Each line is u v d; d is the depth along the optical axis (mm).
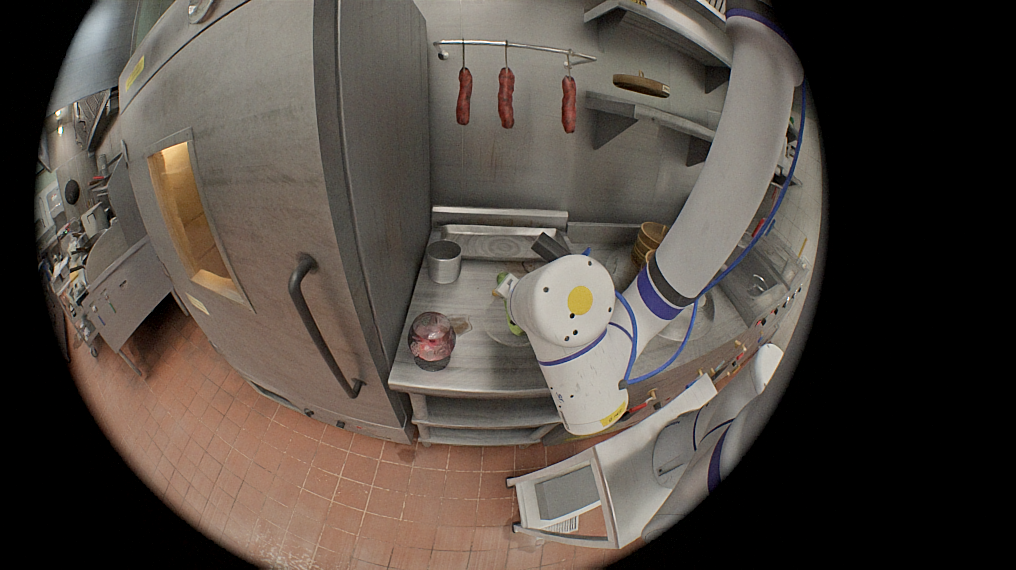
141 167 318
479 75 848
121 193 725
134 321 719
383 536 344
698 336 402
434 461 754
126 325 626
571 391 213
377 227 422
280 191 272
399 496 568
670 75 654
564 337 204
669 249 215
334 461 702
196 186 292
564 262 231
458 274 739
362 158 345
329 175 267
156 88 225
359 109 319
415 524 424
